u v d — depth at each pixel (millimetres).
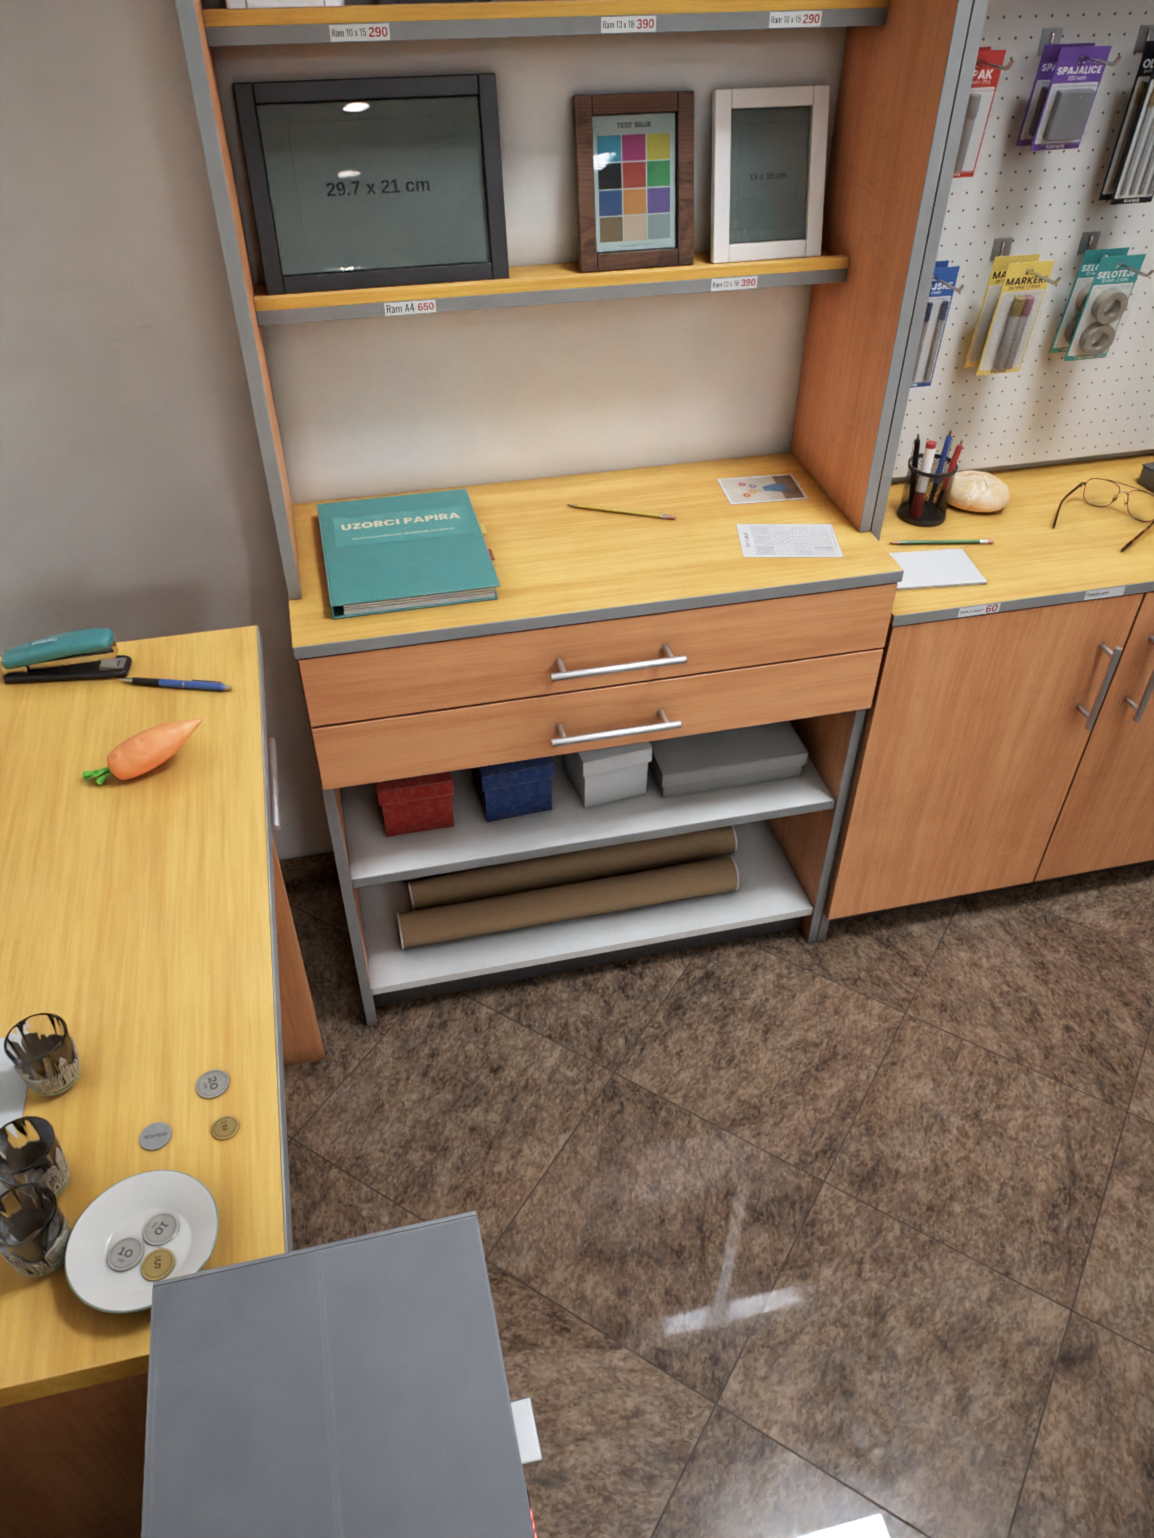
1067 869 2268
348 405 1739
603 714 1720
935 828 2085
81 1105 943
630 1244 1784
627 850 2219
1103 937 2270
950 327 1871
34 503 1734
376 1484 610
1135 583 1805
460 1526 595
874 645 1760
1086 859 2261
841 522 1785
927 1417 1597
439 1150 1905
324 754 1644
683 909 2188
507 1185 1858
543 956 2097
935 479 1939
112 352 1622
